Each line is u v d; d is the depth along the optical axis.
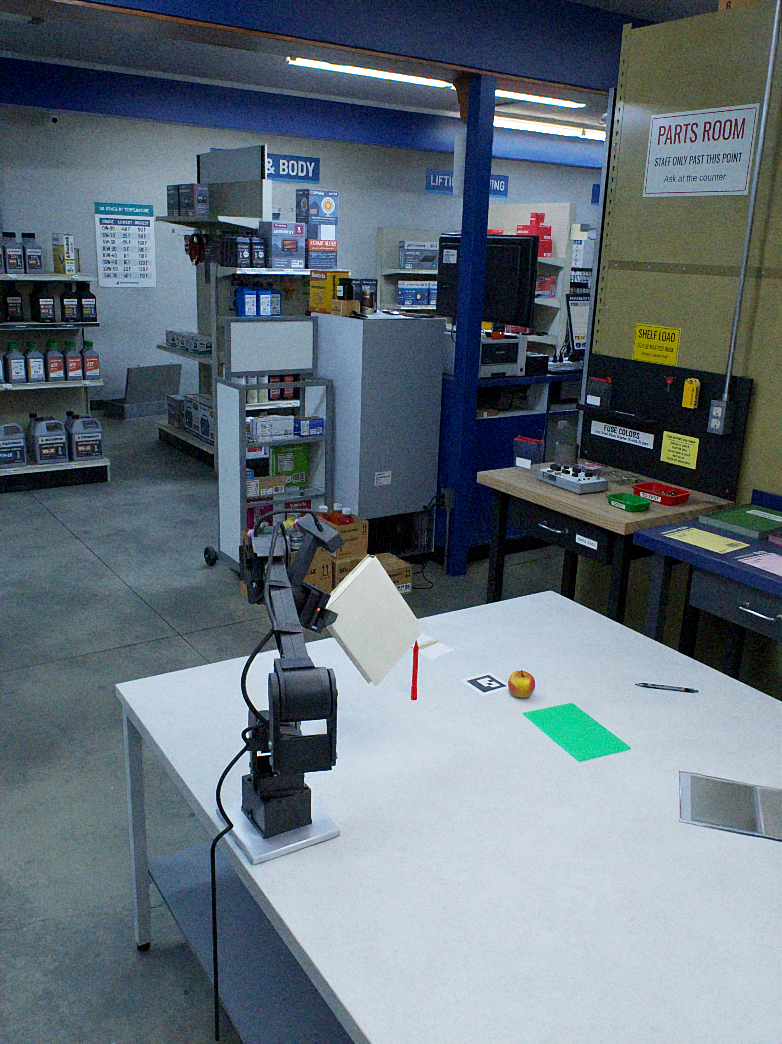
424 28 3.927
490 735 1.901
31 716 3.296
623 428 3.350
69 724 3.253
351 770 1.756
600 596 3.604
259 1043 1.720
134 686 2.050
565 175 11.540
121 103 6.521
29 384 5.998
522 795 1.697
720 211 2.937
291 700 1.168
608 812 1.656
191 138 8.848
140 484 6.401
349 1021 1.207
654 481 3.233
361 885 1.443
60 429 6.233
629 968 1.296
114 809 2.783
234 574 4.761
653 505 2.925
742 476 3.000
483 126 4.227
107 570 4.749
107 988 2.122
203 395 7.316
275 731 1.177
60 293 6.353
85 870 2.512
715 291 2.992
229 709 1.966
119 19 3.357
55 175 8.260
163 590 4.510
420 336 4.598
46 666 3.678
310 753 1.206
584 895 1.440
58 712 3.331
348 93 7.249
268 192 6.505
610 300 3.363
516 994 1.244
